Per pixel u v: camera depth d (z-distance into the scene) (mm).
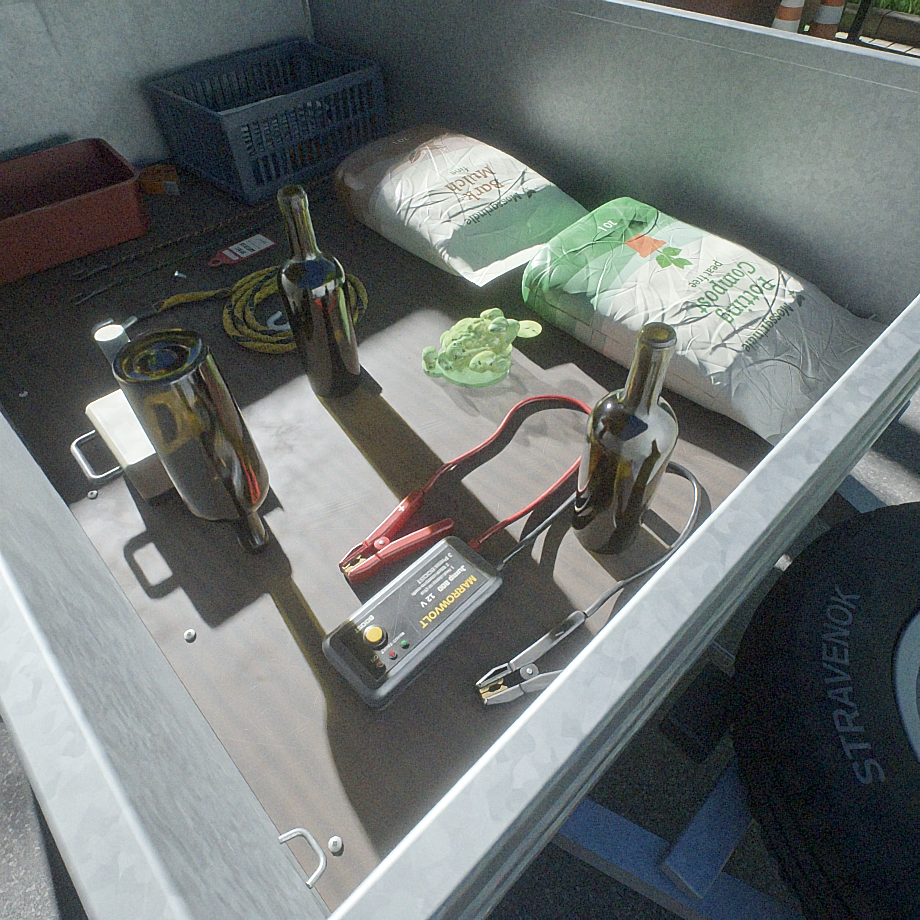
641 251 870
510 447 796
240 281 1040
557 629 605
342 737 563
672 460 775
